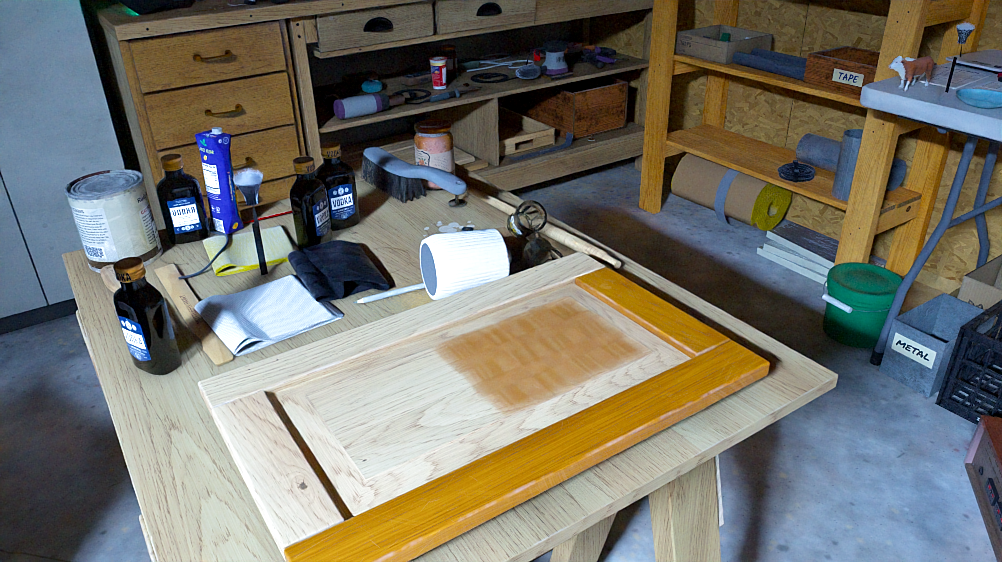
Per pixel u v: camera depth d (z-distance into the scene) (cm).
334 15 227.1
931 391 191.9
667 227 286.3
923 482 166.7
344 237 119.5
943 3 197.5
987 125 160.0
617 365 81.2
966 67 197.4
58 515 164.4
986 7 205.9
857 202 219.6
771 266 257.1
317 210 112.9
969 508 159.6
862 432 181.9
